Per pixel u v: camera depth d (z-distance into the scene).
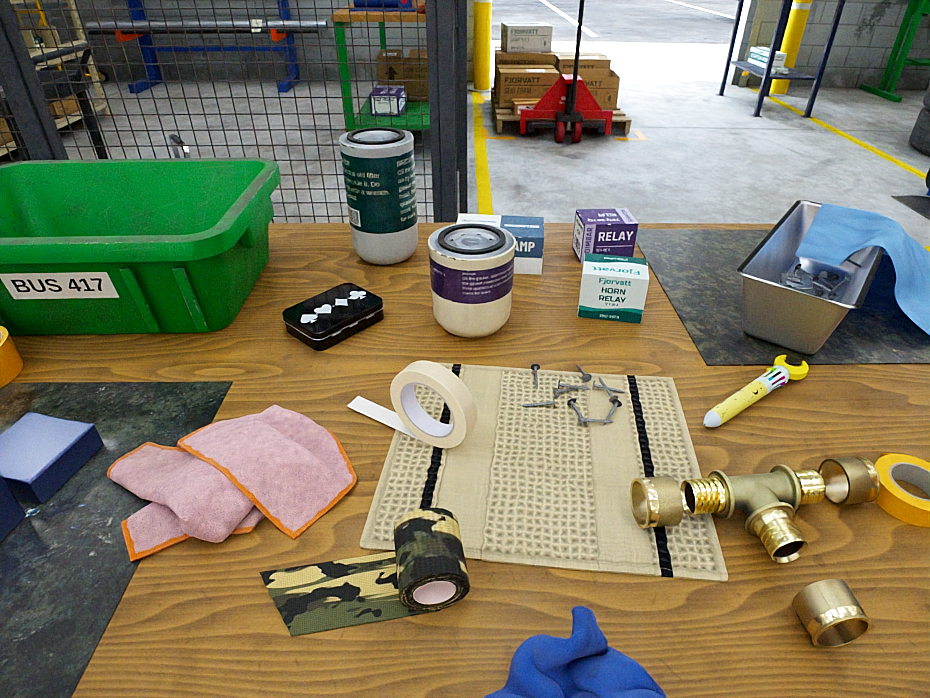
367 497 0.466
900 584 0.405
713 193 3.379
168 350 0.629
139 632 0.370
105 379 0.585
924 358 0.630
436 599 0.381
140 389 0.572
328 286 0.749
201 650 0.362
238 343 0.641
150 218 0.791
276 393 0.571
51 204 0.776
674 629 0.378
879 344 0.652
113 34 5.296
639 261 0.687
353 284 0.705
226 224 0.591
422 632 0.374
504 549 0.424
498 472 0.487
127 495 0.462
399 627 0.377
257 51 5.809
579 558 0.419
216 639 0.368
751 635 0.374
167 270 0.594
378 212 0.740
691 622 0.382
